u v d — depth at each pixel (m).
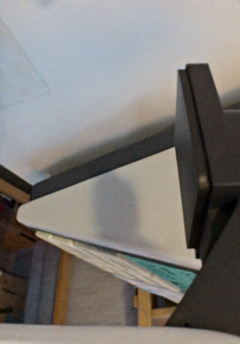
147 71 0.194
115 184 0.204
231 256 0.051
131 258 0.192
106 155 0.231
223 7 0.160
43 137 0.239
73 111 0.220
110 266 0.253
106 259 0.220
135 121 0.227
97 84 0.202
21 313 1.734
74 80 0.199
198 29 0.171
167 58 0.187
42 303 1.838
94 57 0.186
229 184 0.057
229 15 0.164
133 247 0.173
